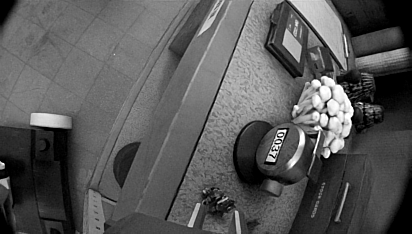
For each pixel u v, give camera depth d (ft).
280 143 0.584
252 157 0.662
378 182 0.947
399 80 1.382
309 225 0.748
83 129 2.660
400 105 1.317
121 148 2.326
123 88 3.018
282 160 0.541
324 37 1.159
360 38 1.574
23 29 2.077
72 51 2.604
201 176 0.607
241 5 0.759
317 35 1.101
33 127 2.228
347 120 0.665
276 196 0.549
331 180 0.783
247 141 0.668
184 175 0.586
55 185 1.864
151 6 3.320
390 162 0.911
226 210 0.594
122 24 3.041
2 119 1.901
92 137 2.722
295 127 0.575
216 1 0.957
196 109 0.613
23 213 1.568
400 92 1.346
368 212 0.907
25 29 2.101
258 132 0.690
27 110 2.183
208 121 0.634
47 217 1.720
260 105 0.753
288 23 0.830
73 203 2.436
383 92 1.592
